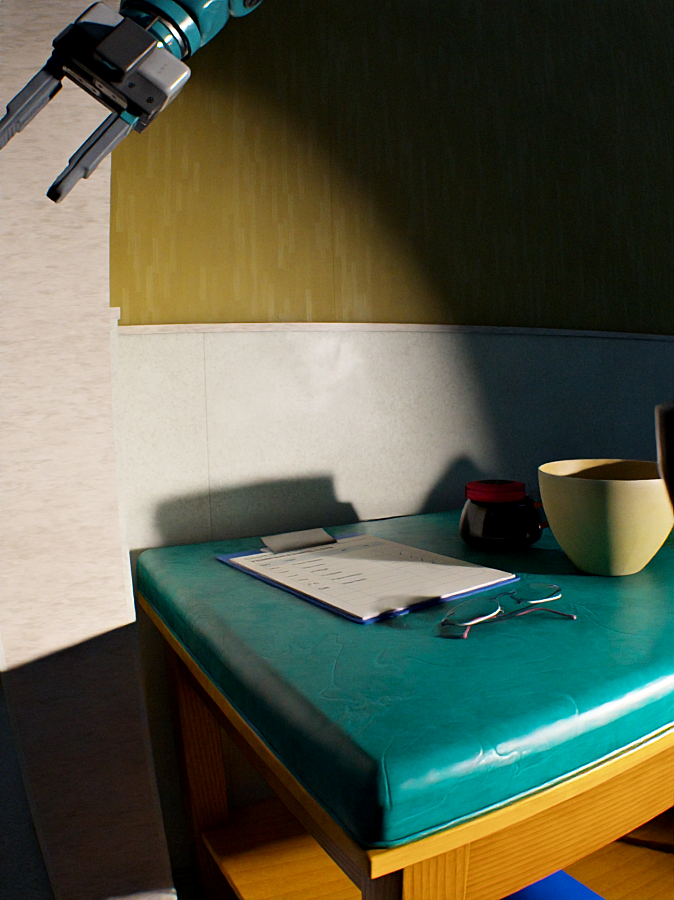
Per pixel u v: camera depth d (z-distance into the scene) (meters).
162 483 1.050
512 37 1.266
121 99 0.457
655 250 1.489
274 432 1.120
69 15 0.646
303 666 0.590
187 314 1.049
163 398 1.038
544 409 1.359
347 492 1.187
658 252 1.495
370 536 1.025
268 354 1.104
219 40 1.016
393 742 0.457
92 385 0.712
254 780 1.163
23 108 0.431
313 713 0.508
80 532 0.720
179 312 1.044
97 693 0.741
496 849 0.502
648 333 1.495
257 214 1.080
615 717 0.503
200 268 1.050
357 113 1.136
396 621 0.689
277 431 1.122
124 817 0.764
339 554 0.931
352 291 1.164
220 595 0.786
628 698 0.512
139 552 1.044
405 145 1.182
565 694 0.508
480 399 1.288
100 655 0.740
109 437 0.725
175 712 1.014
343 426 1.172
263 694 0.566
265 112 1.065
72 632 0.724
